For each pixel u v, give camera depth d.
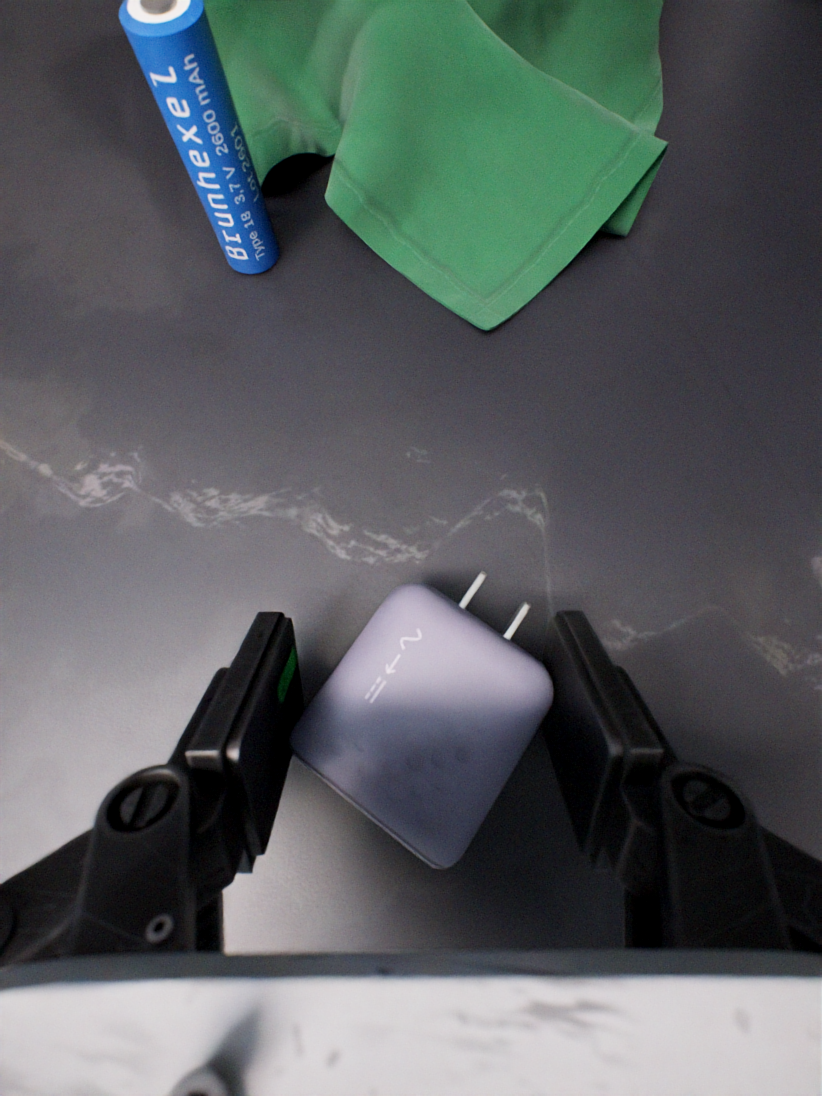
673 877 0.057
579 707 0.087
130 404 0.147
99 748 0.119
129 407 0.146
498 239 0.158
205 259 0.162
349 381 0.149
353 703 0.095
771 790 0.117
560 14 0.154
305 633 0.127
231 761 0.073
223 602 0.130
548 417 0.146
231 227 0.142
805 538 0.135
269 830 0.089
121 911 0.054
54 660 0.125
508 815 0.115
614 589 0.131
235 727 0.076
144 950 0.050
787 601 0.130
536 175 0.149
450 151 0.148
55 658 0.125
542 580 0.131
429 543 0.134
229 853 0.074
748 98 0.185
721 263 0.162
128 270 0.161
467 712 0.094
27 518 0.136
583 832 0.085
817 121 0.182
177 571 0.132
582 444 0.143
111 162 0.175
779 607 0.129
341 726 0.093
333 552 0.134
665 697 0.123
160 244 0.164
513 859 0.113
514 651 0.100
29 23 0.198
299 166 0.175
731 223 0.167
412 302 0.157
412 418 0.145
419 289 0.159
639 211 0.169
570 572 0.132
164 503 0.138
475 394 0.148
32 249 0.164
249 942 0.108
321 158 0.176
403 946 0.108
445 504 0.138
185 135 0.118
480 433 0.144
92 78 0.188
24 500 0.138
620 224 0.157
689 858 0.059
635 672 0.125
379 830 0.114
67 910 0.058
